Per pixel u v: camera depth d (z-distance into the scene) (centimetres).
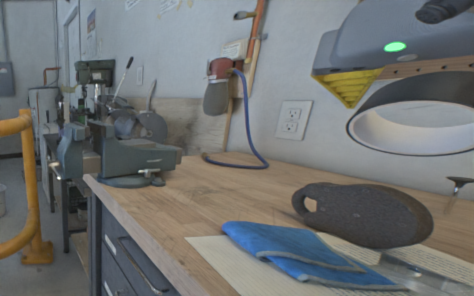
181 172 72.2
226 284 30.7
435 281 29.3
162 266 38.7
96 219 84.1
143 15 145.8
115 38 186.7
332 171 66.2
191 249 37.6
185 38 113.0
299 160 72.7
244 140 88.4
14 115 449.4
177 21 117.4
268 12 78.0
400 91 22.1
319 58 18.0
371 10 15.3
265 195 54.3
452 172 51.0
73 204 212.7
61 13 362.2
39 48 425.5
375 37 14.8
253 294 29.1
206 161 81.3
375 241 35.7
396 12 14.4
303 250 34.0
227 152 90.6
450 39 13.2
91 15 233.8
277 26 75.8
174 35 120.3
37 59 429.8
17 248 127.5
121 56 179.5
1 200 235.1
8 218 235.2
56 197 231.8
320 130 67.7
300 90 71.2
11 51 420.3
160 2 128.9
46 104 395.6
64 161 61.9
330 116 65.6
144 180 63.2
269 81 78.7
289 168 70.3
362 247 36.9
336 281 30.1
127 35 167.5
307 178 62.5
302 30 70.1
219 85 85.5
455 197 43.3
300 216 45.4
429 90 20.9
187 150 115.2
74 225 180.2
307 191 41.5
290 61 73.0
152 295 53.1
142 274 48.7
